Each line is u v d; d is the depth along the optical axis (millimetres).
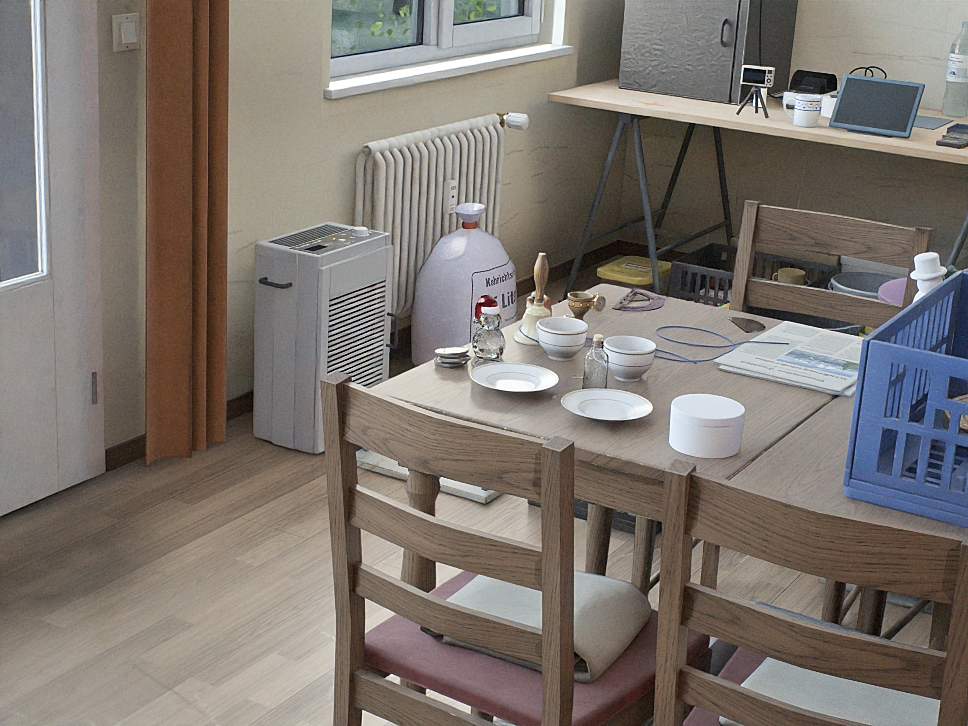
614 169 6428
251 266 4546
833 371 2845
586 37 5993
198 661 3296
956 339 2683
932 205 5911
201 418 4185
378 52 5061
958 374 2209
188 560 3730
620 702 2339
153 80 3845
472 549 2186
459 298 4861
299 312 4266
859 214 6058
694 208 6392
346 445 2282
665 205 6308
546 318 2882
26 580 3590
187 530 3882
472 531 2186
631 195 6518
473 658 2413
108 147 3960
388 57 5084
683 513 2011
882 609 3104
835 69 5973
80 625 3410
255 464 4293
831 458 2480
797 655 1995
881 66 5884
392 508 2255
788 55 5920
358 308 4375
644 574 3299
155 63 3837
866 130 5194
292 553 3796
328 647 3381
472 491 4148
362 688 2418
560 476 2057
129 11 3926
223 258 4121
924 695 1945
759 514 1958
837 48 5950
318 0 4558
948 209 5885
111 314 4093
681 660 2120
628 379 2766
